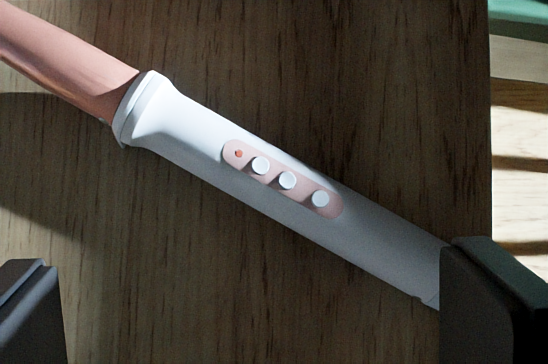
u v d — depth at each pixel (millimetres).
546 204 662
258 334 333
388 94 364
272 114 357
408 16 375
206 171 320
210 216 343
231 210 344
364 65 367
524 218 657
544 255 650
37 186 339
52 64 314
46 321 115
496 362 96
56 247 333
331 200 318
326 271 342
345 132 358
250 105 357
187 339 329
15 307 101
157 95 315
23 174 339
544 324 88
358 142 357
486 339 101
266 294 337
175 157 321
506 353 92
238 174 317
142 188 343
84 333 326
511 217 656
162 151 321
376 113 362
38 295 112
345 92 363
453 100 367
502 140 672
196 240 340
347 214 318
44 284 116
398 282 324
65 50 315
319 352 333
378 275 326
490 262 108
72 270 332
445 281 123
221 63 360
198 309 333
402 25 374
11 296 106
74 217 337
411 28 374
